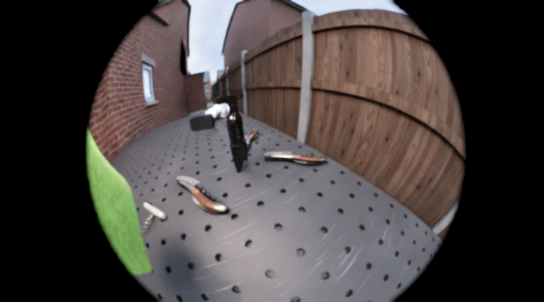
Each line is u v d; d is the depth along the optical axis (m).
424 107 0.206
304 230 0.137
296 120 1.225
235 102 0.181
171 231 0.102
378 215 0.131
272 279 0.076
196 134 0.450
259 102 1.796
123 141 0.430
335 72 0.659
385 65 0.330
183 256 0.076
